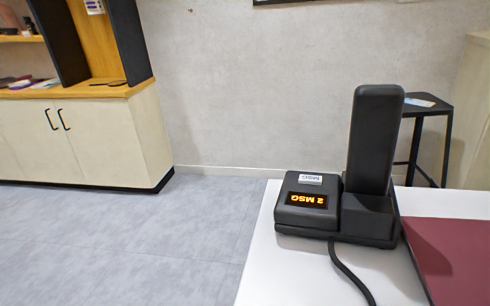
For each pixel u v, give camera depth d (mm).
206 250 1579
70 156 1997
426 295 289
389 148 318
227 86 1879
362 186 348
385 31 1554
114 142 1859
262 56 1745
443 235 326
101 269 1527
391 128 307
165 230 1742
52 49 1734
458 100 1544
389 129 308
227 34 1728
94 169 2009
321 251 348
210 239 1646
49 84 1927
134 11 1734
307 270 326
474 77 1403
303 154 2000
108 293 1397
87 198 2099
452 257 300
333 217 339
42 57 2065
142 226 1791
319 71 1718
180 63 1873
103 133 1843
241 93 1882
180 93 1974
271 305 294
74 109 1800
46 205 2064
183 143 2165
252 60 1768
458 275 282
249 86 1848
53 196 2156
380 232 328
